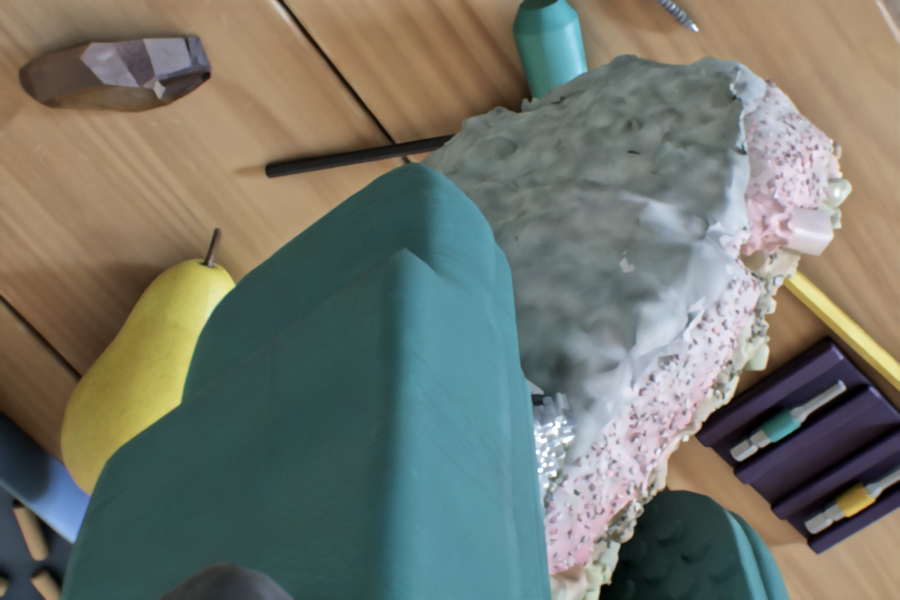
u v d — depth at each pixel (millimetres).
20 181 492
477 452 81
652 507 136
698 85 138
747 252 136
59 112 477
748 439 522
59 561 585
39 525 568
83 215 498
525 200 132
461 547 71
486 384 88
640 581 130
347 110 471
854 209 481
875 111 461
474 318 94
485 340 93
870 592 574
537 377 114
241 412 89
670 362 116
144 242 503
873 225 484
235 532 77
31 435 553
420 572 65
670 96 138
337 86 467
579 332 115
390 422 75
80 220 499
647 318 115
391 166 481
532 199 131
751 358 127
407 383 79
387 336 83
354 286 93
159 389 476
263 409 87
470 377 87
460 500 74
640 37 452
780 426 515
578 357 114
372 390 80
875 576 569
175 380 477
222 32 458
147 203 494
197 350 117
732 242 125
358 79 465
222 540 78
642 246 121
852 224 484
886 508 539
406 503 69
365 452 74
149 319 480
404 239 104
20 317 526
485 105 467
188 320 477
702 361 118
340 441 77
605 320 115
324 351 88
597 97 139
